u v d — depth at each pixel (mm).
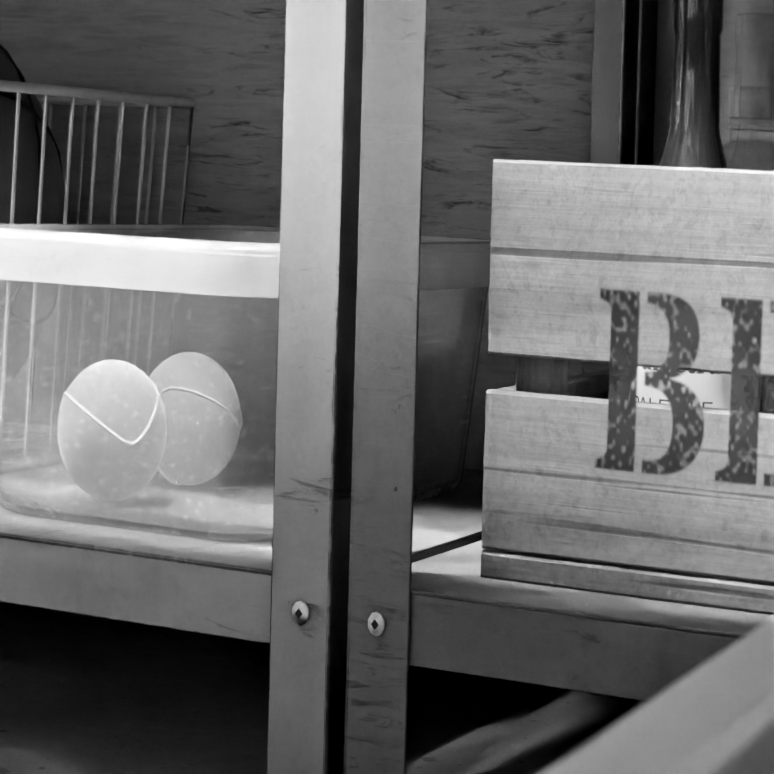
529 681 1081
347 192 1121
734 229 1082
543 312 1128
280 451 1136
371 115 1105
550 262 1126
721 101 1510
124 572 1183
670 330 1097
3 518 1267
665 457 1100
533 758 1286
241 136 1677
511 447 1139
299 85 1123
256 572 1147
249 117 1673
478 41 1588
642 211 1102
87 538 1213
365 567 1116
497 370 1591
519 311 1134
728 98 1508
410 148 1096
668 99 1504
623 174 1106
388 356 1106
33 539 1208
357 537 1118
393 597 1110
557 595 1108
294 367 1130
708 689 244
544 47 1566
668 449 1100
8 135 1479
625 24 1483
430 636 1104
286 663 1139
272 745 1144
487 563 1147
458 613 1097
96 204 1737
